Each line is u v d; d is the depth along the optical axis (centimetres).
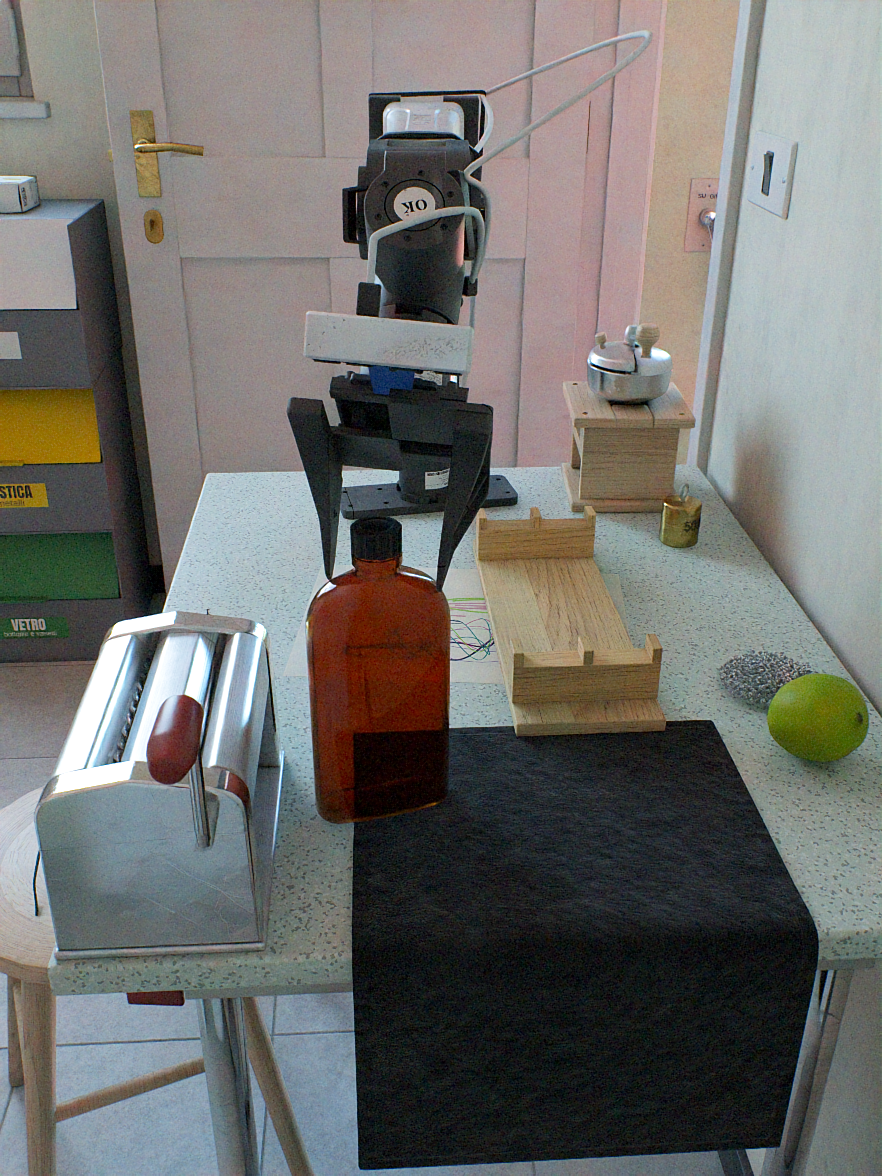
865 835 75.9
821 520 103.4
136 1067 147.4
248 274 215.4
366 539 67.3
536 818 76.7
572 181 206.9
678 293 241.6
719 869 72.3
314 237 211.0
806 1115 84.7
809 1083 83.1
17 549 229.6
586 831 75.5
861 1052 97.5
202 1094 143.8
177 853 62.5
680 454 259.1
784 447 112.1
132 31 194.5
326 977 66.7
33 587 230.2
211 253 212.1
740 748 84.7
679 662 95.8
